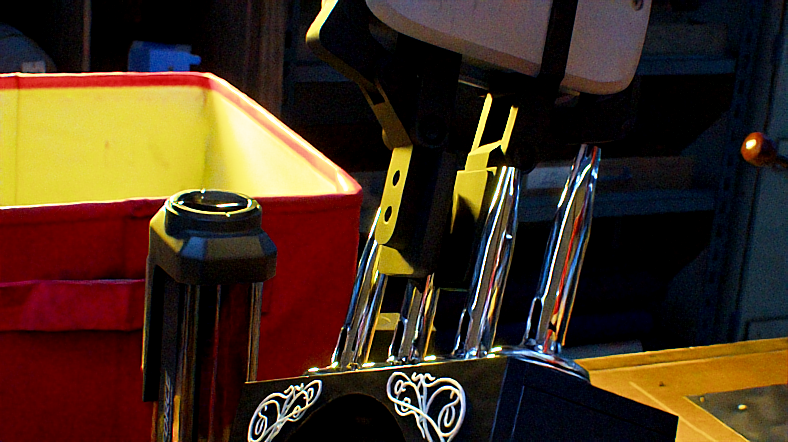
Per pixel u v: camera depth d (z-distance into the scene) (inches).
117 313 33.83
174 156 45.49
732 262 136.91
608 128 22.32
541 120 21.58
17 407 34.39
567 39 21.35
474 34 20.91
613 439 17.82
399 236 21.03
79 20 100.10
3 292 33.42
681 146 142.23
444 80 21.04
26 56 99.71
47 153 43.94
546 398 17.45
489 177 21.22
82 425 35.18
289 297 36.07
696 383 57.22
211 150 45.37
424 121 21.02
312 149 38.94
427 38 20.82
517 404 17.26
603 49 21.62
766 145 48.32
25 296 33.63
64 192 44.43
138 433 35.79
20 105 43.28
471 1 20.84
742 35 128.51
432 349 50.42
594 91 21.78
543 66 21.28
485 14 20.92
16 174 43.79
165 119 45.07
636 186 131.27
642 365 58.34
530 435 17.30
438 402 18.18
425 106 20.93
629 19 21.77
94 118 44.23
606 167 129.48
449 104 21.06
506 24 21.04
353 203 35.99
